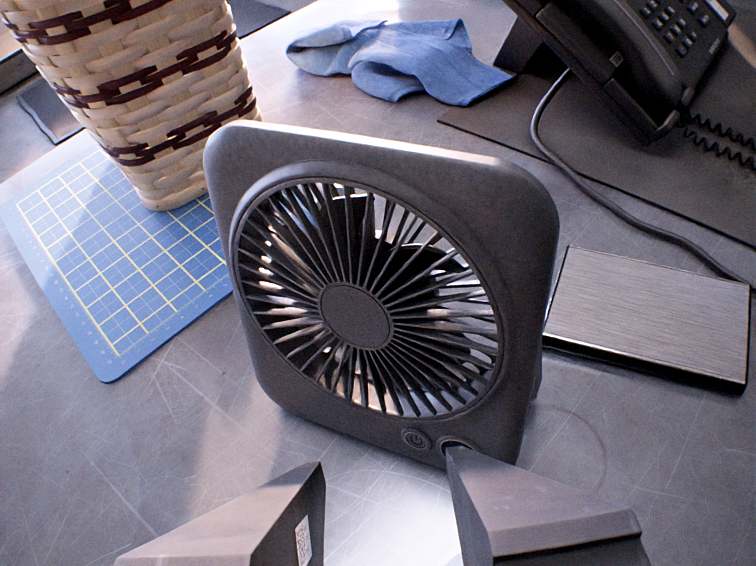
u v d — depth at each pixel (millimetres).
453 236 204
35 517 312
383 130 516
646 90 418
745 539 251
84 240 473
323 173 213
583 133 471
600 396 318
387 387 269
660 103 419
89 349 392
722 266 356
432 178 199
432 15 663
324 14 708
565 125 481
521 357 229
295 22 704
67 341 403
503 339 222
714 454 284
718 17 518
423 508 292
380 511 294
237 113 456
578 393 322
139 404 358
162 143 435
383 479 305
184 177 467
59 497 320
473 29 625
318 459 318
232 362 371
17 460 340
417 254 215
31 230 497
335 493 304
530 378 236
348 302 245
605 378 325
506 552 87
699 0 510
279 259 252
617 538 87
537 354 230
